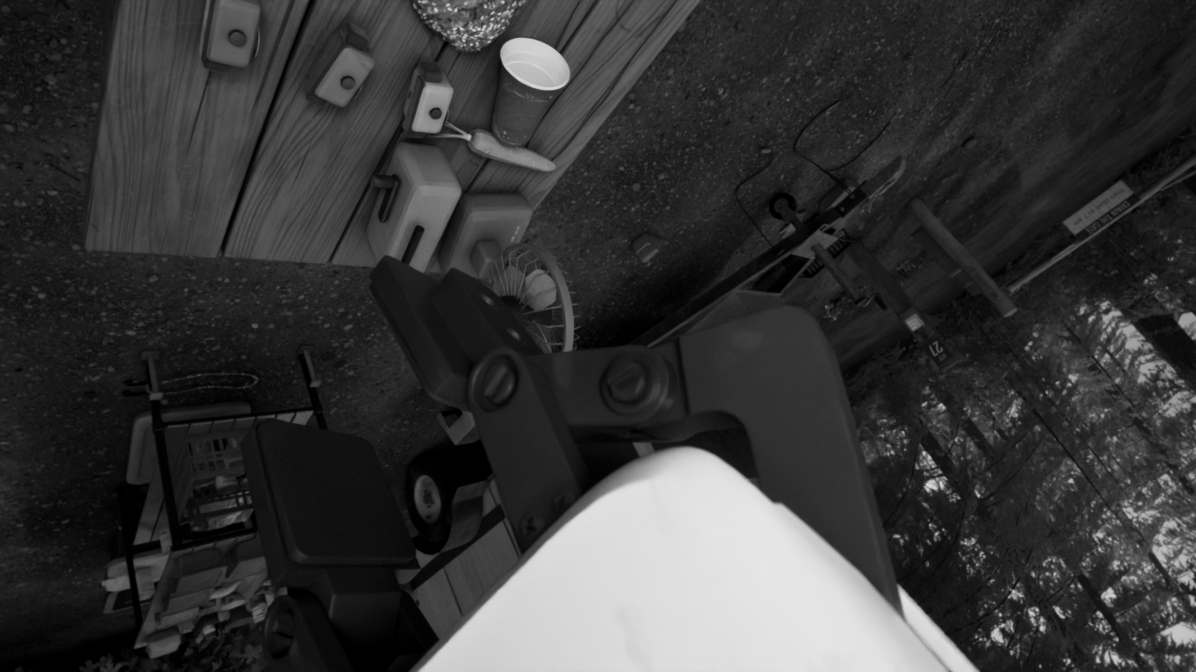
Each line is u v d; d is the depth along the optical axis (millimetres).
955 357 4008
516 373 88
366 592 105
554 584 62
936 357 4079
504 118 639
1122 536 34333
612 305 3318
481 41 555
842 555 60
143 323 1729
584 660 56
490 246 800
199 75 482
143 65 452
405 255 670
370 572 109
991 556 9432
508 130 652
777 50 2063
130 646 4262
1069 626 17818
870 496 66
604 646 56
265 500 106
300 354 2256
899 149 3365
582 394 84
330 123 588
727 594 52
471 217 756
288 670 91
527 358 88
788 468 67
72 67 1062
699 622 52
